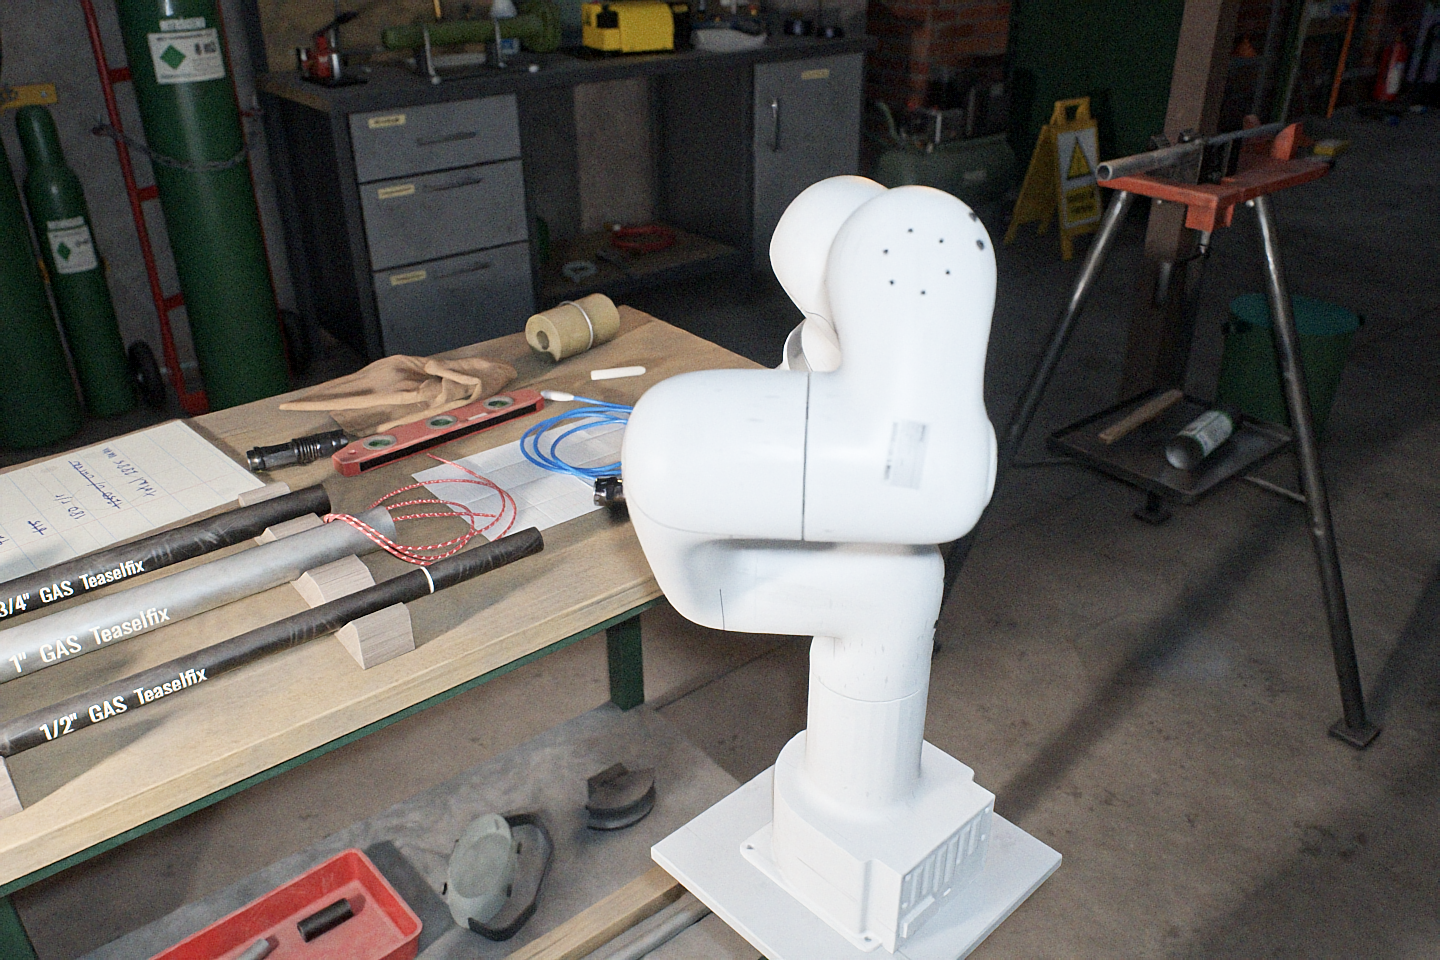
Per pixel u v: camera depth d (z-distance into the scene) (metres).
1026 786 1.832
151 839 1.733
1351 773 1.850
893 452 0.483
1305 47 6.996
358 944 1.318
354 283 3.034
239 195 2.819
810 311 0.642
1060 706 2.011
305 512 0.934
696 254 3.821
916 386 0.482
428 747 1.923
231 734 0.730
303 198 3.268
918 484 0.484
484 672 0.826
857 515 0.495
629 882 1.405
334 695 0.766
